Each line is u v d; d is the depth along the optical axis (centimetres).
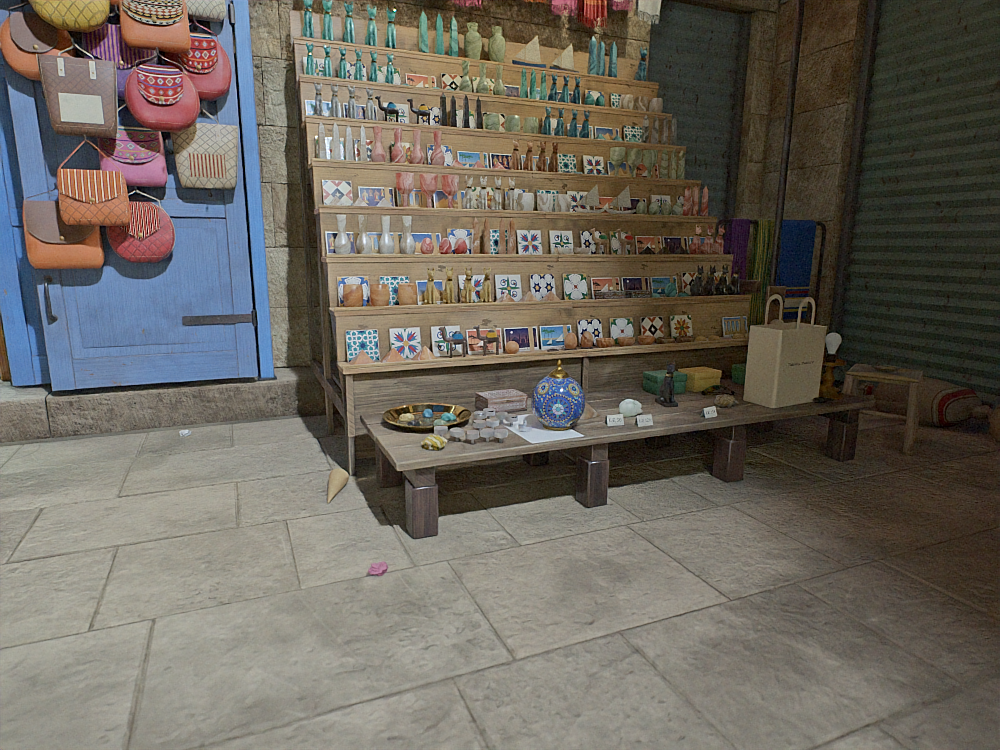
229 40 264.7
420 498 179.4
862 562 170.9
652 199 318.9
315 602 149.5
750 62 416.2
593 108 328.2
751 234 438.9
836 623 142.8
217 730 110.1
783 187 285.8
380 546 177.4
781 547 178.6
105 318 267.6
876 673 126.2
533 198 282.6
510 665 127.7
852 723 112.9
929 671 126.9
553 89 320.2
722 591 156.0
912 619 144.6
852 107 373.4
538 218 283.0
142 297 271.5
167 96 241.7
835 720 113.6
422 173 272.0
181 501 206.9
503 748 106.7
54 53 235.0
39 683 121.5
